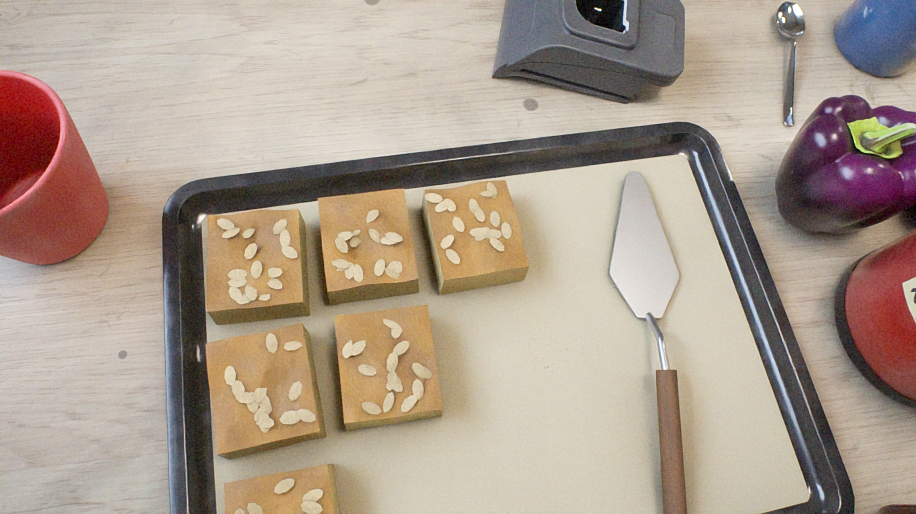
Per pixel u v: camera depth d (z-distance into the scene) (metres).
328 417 0.394
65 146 0.349
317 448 0.386
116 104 0.470
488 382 0.412
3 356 0.392
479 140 0.487
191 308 0.409
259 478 0.349
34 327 0.401
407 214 0.422
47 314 0.405
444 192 0.433
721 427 0.414
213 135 0.468
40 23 0.493
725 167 0.478
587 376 0.419
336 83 0.496
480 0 0.543
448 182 0.467
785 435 0.416
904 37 0.507
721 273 0.458
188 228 0.430
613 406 0.413
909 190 0.403
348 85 0.496
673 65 0.481
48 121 0.394
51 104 0.368
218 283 0.393
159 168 0.453
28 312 0.404
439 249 0.415
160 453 0.379
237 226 0.408
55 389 0.387
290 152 0.468
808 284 0.465
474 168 0.469
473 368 0.414
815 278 0.468
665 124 0.488
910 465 0.419
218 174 0.456
